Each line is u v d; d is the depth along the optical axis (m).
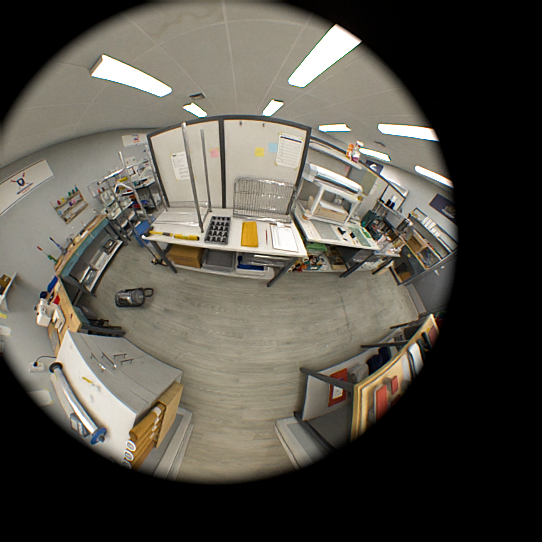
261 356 0.727
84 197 1.199
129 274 1.556
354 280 0.977
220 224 0.941
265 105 1.301
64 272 0.637
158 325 1.031
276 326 0.945
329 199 0.987
